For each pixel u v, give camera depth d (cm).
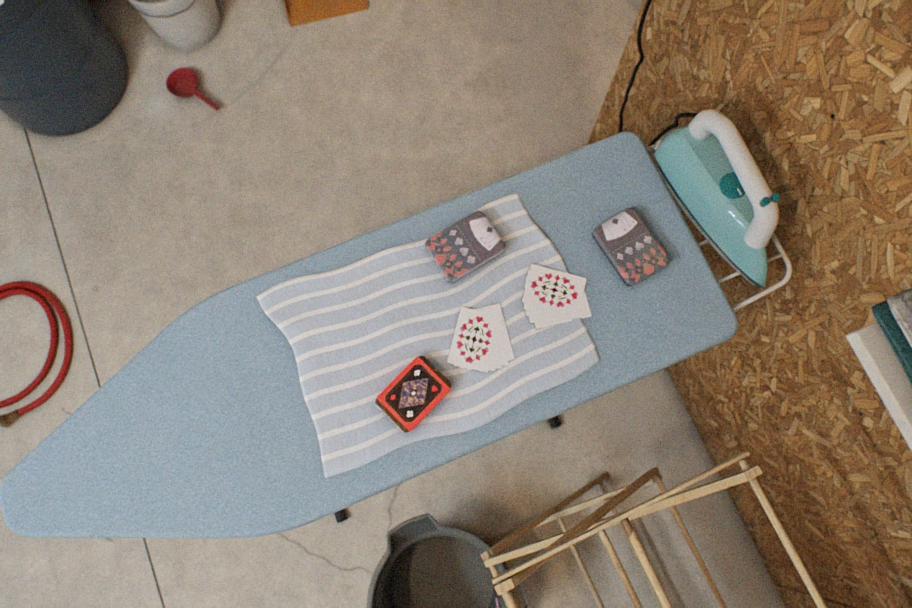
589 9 220.9
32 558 179.0
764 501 94.9
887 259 94.8
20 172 206.4
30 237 201.3
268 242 200.9
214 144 208.8
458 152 208.2
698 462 185.3
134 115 211.3
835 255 104.8
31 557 179.1
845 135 93.3
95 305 196.1
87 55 191.5
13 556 179.1
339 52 216.9
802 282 115.4
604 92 213.4
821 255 107.9
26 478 98.7
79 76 192.4
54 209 203.5
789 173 107.7
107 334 194.0
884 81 83.8
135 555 179.2
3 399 189.4
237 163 207.3
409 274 106.4
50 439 100.1
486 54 216.8
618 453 185.9
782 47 98.4
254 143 208.9
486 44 217.7
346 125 210.5
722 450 175.1
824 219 104.0
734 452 168.5
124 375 102.5
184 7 197.9
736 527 181.1
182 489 98.4
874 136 88.6
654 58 133.0
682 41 121.7
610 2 221.6
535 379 102.3
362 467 99.1
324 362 102.9
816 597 91.9
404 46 217.4
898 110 83.5
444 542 179.4
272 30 218.9
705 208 106.3
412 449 99.8
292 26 219.2
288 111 211.7
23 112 195.4
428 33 218.6
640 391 190.1
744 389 150.5
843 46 87.8
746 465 96.1
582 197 109.7
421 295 105.6
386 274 106.4
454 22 219.7
